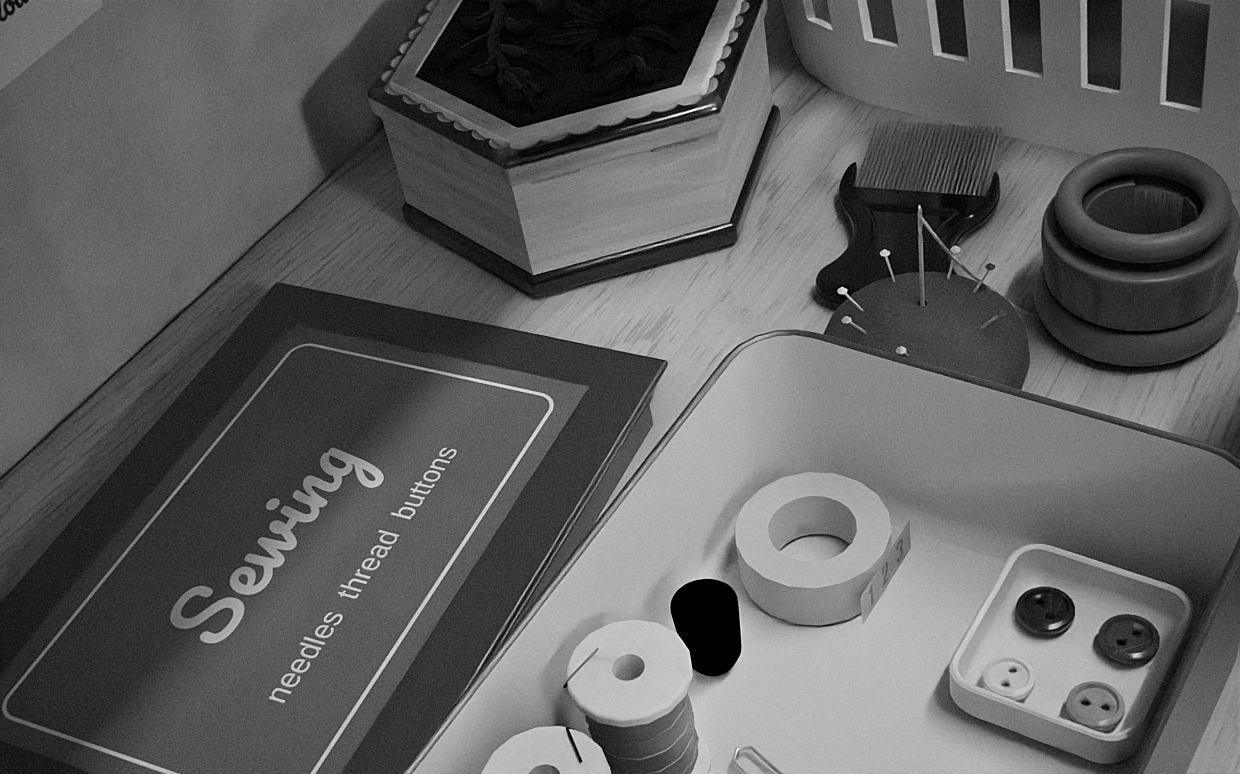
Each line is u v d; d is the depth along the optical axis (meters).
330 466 0.510
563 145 0.535
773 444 0.482
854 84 0.626
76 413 0.567
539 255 0.564
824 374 0.459
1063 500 0.442
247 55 0.594
